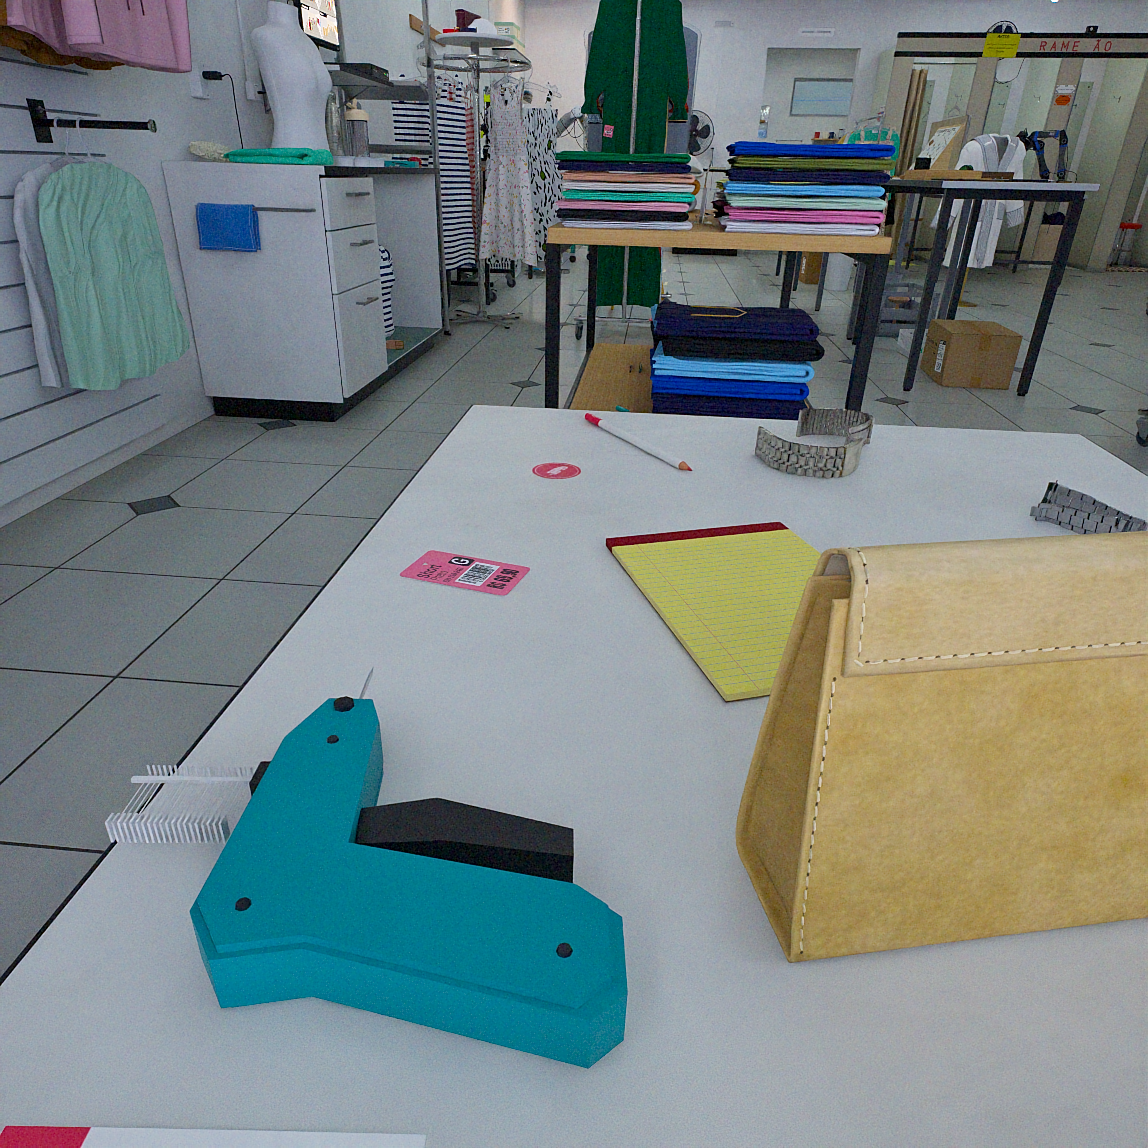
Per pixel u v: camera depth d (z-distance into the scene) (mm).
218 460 2573
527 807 306
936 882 240
